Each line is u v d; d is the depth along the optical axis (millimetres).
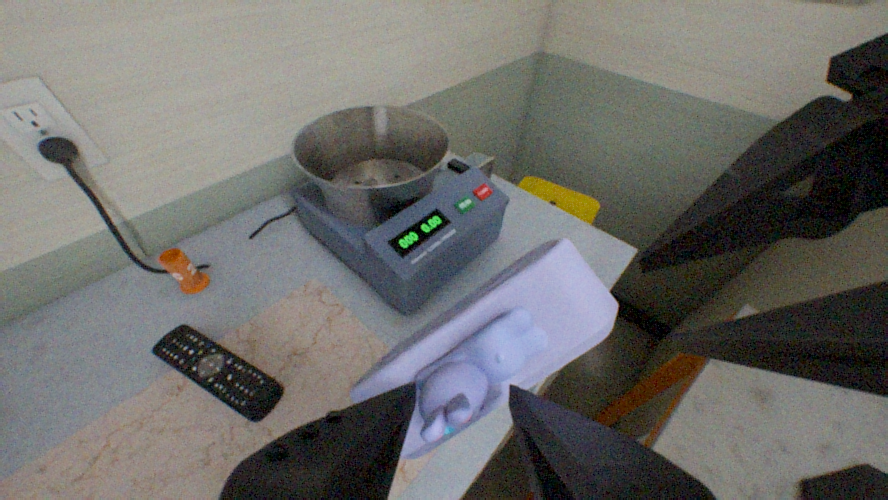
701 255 135
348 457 72
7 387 411
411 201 485
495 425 402
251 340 463
